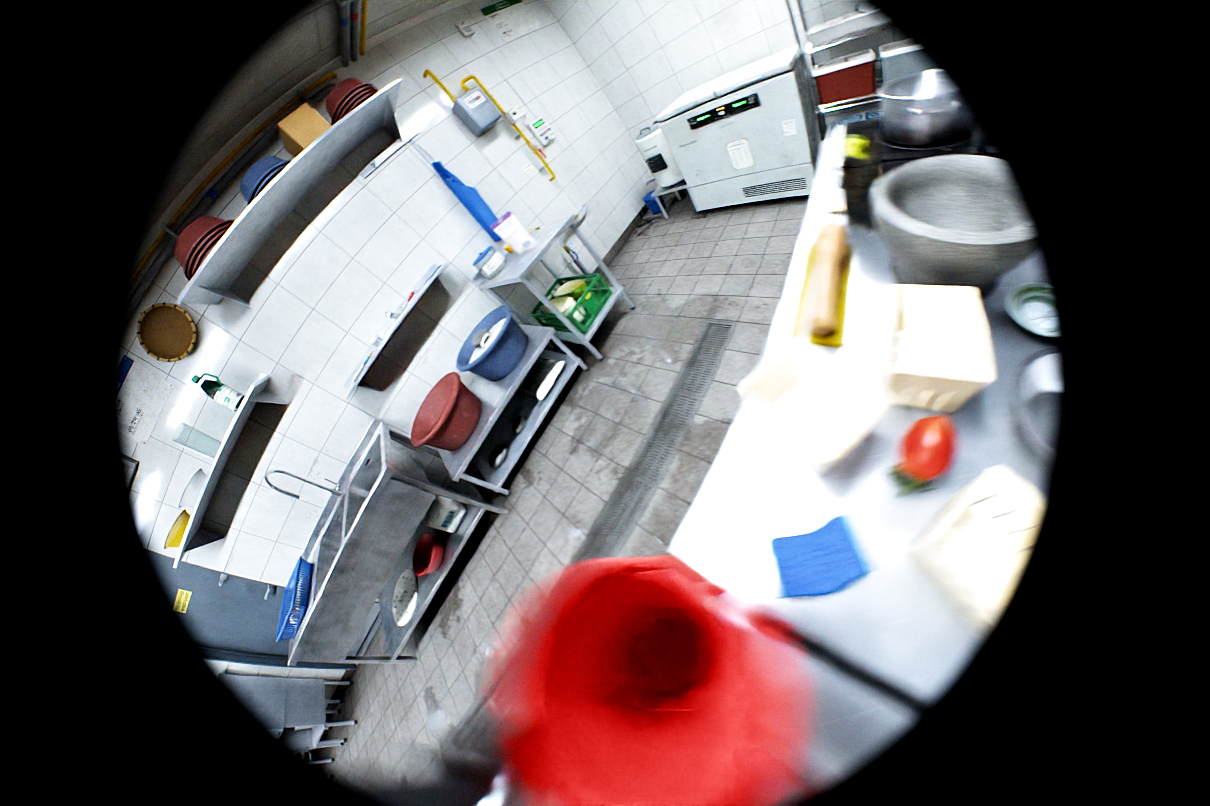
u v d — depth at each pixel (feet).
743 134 4.793
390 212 4.798
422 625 5.257
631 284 7.587
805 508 0.907
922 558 0.513
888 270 1.096
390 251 5.023
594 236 8.374
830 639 0.625
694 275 6.249
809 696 0.559
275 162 2.683
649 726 0.331
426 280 5.275
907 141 1.071
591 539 4.415
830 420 1.005
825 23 2.850
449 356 6.421
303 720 3.590
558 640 0.321
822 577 0.695
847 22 2.405
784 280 4.642
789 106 3.778
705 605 0.352
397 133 4.235
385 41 3.465
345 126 3.133
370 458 5.246
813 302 1.283
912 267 0.844
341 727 4.599
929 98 0.798
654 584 0.383
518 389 6.959
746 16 3.721
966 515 0.535
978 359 0.565
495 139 5.699
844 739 0.428
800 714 0.539
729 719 0.239
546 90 6.044
